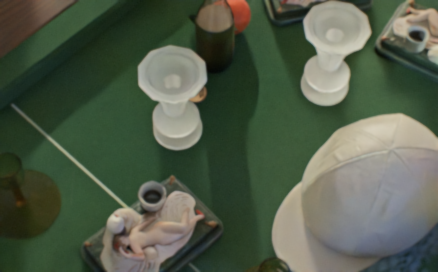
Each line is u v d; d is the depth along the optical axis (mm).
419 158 1009
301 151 1139
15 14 1201
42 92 1180
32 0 1215
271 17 1245
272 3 1247
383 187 991
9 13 1202
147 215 1053
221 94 1184
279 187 1110
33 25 1191
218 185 1109
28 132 1146
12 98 1167
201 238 1045
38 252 1055
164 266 1022
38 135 1144
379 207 994
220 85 1192
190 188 1106
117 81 1192
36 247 1058
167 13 1258
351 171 1006
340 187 1010
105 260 1018
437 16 1207
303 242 1064
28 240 1063
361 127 1043
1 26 1189
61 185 1105
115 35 1235
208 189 1106
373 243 1025
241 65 1211
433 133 1158
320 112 1172
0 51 1166
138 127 1153
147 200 1061
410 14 1234
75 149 1133
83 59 1211
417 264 1057
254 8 1267
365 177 998
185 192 1075
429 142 1033
